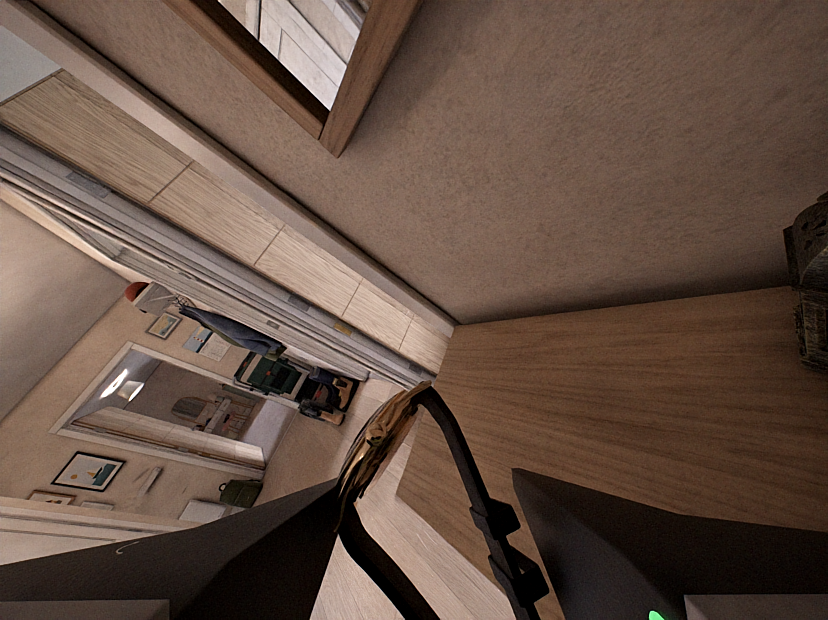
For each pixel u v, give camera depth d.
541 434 0.282
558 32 0.146
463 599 0.956
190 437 3.473
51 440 2.506
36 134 0.806
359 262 0.438
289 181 0.347
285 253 1.181
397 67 0.189
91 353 2.708
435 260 0.380
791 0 0.114
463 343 0.464
